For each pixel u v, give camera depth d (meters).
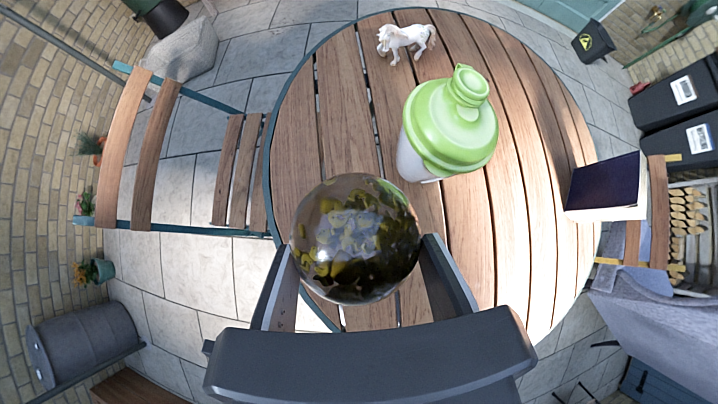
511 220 0.321
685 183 0.628
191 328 1.020
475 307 0.072
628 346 0.548
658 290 0.492
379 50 0.316
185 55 0.869
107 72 0.625
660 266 0.255
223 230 0.649
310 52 0.346
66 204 0.697
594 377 0.916
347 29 0.348
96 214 0.268
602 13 0.774
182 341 1.012
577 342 0.966
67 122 0.624
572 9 0.929
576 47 1.094
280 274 0.097
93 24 0.557
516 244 0.318
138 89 0.322
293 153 0.331
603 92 1.111
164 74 0.916
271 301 0.082
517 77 0.340
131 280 1.040
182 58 0.878
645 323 0.321
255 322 0.072
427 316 0.313
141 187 0.384
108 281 1.040
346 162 0.329
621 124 1.087
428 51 0.343
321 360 0.051
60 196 0.644
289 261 0.109
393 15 0.362
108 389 0.646
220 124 1.098
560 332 0.984
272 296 0.085
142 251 1.054
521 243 0.318
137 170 0.368
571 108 0.336
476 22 0.351
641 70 0.968
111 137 0.286
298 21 1.145
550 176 0.328
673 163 0.697
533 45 1.134
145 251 1.054
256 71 1.118
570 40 1.154
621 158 0.187
